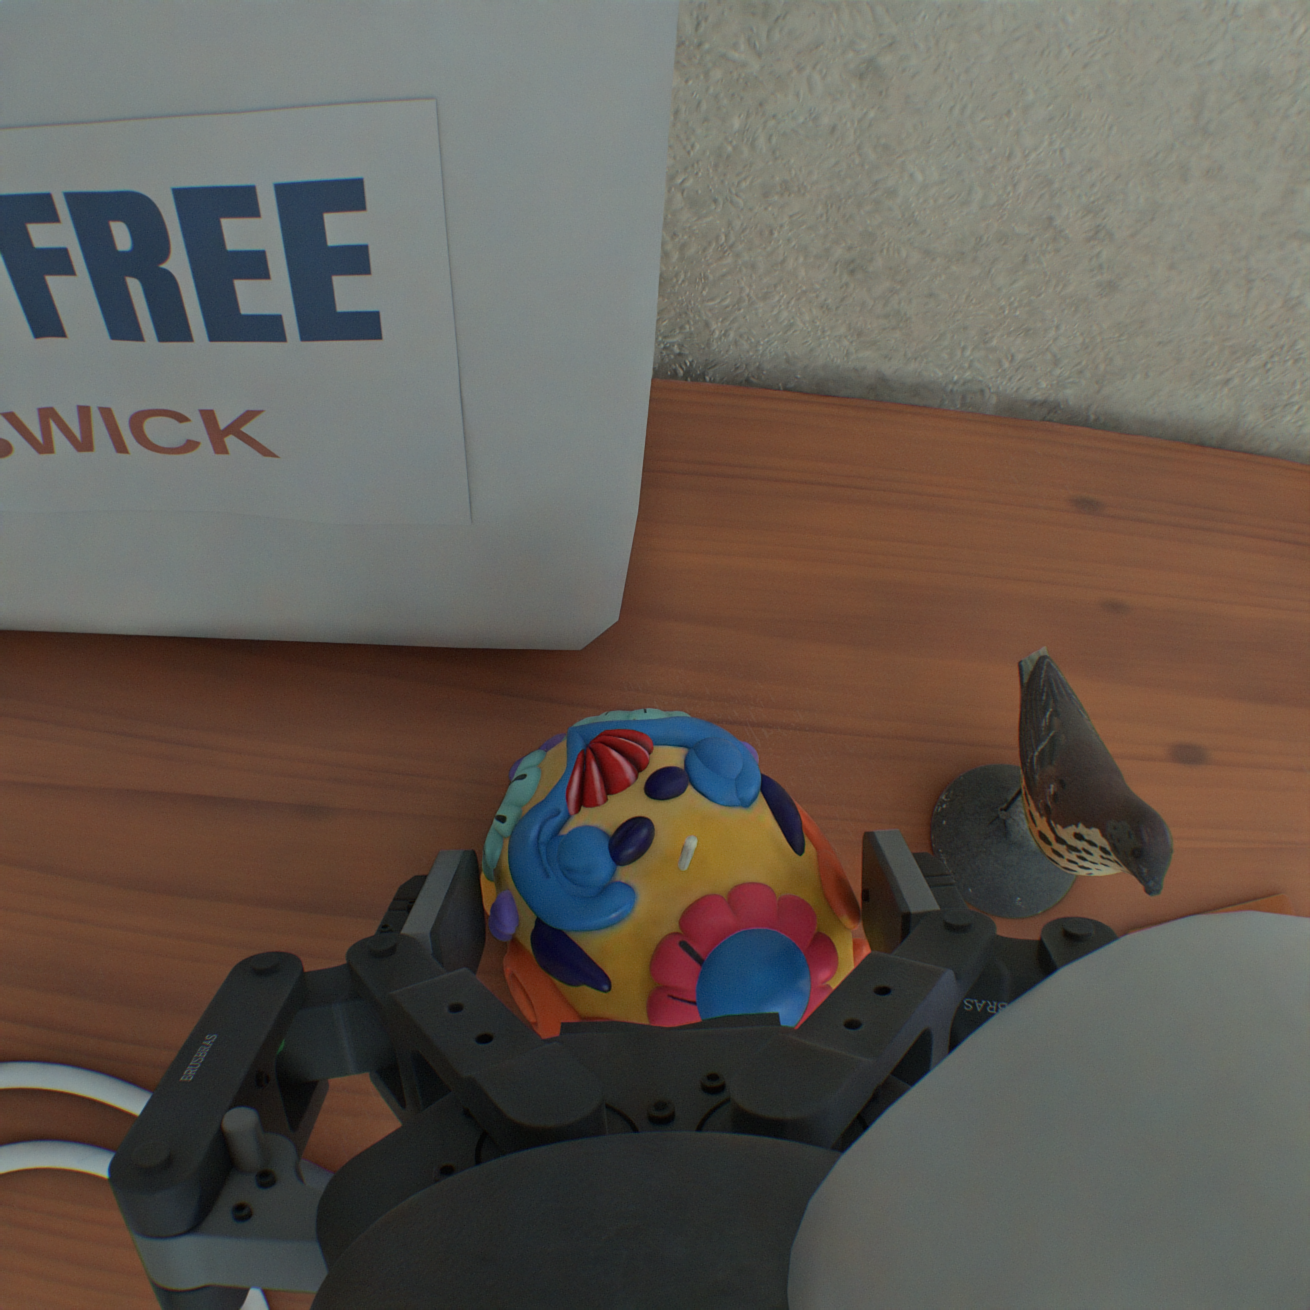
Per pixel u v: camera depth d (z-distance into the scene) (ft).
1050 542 1.107
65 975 0.793
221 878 0.852
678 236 1.079
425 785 0.912
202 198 0.507
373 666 0.967
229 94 0.460
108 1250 0.685
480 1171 0.264
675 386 1.176
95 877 0.840
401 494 0.717
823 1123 0.353
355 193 0.517
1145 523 1.135
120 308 0.566
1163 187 0.963
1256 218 0.977
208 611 0.863
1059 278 1.089
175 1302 0.356
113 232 0.521
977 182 0.989
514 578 0.822
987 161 0.965
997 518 1.117
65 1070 0.736
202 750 0.910
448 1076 0.410
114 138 0.471
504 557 0.794
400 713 0.945
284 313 0.575
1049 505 1.134
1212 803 0.957
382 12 0.436
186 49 0.437
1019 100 0.899
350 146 0.493
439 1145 0.380
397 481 0.706
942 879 0.602
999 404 1.275
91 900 0.829
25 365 0.602
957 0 0.814
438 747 0.931
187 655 0.957
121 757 0.898
